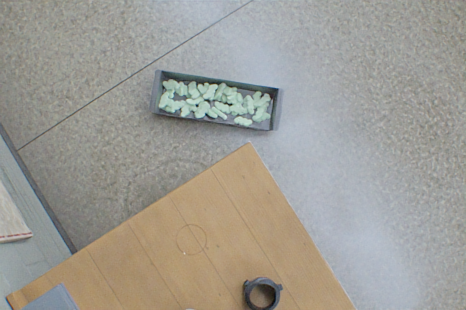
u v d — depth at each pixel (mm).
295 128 2500
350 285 2468
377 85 2520
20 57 2487
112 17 2507
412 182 2500
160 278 1560
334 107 2510
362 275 2471
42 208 2336
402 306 2468
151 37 2506
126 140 2478
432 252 2485
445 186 2503
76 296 1551
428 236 2488
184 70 2502
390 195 2494
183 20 2514
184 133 2486
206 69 2505
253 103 2470
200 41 2511
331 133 2503
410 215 2492
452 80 2531
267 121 2495
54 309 1058
